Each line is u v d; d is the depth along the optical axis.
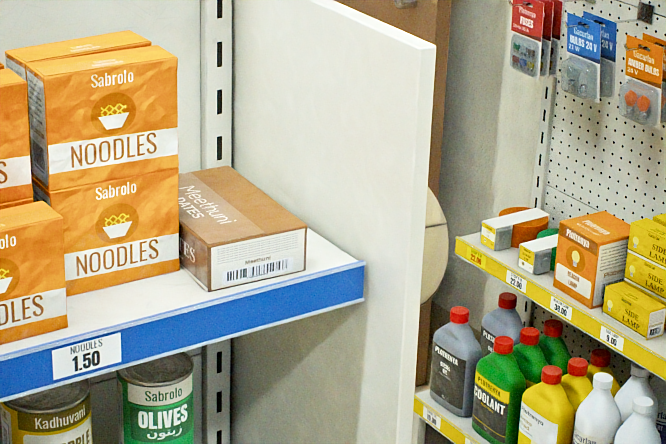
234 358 1.632
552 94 3.089
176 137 1.279
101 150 1.245
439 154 3.286
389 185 1.308
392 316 1.347
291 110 1.422
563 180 3.126
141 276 1.313
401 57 1.254
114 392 1.570
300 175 1.433
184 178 1.411
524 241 3.077
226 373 1.634
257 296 1.299
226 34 1.476
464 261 3.570
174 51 1.461
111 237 1.281
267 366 1.571
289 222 1.327
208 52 1.472
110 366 1.238
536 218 3.102
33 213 1.192
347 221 1.378
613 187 3.002
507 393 2.968
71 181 1.241
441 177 3.579
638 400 2.698
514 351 3.043
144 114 1.254
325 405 1.483
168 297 1.285
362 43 1.298
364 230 1.357
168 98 1.261
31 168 1.262
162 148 1.276
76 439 1.394
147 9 1.427
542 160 3.154
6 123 1.185
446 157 3.546
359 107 1.323
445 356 3.123
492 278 3.491
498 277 3.027
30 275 1.191
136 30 1.429
